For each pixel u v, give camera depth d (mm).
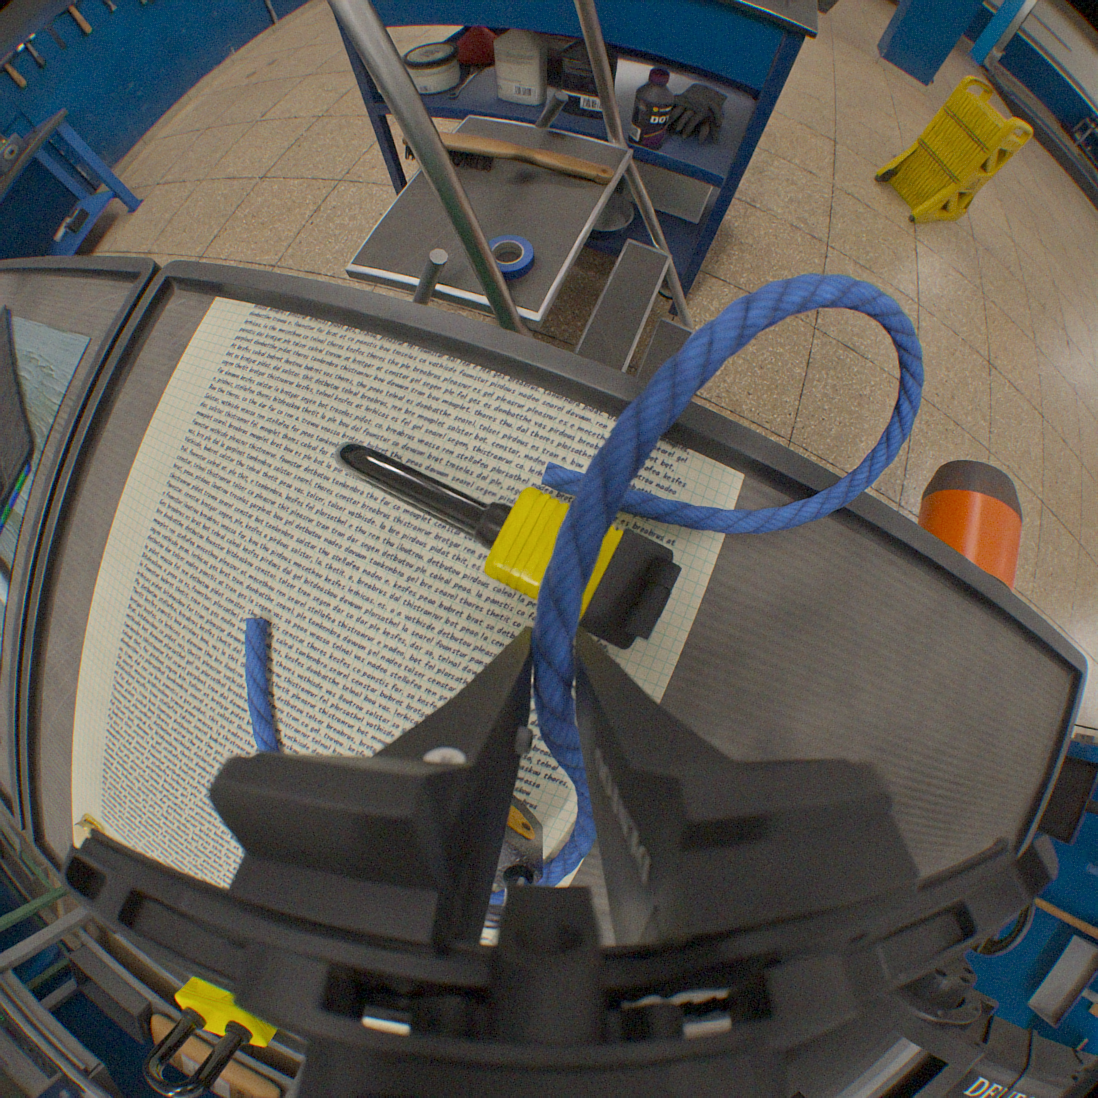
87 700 197
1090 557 1129
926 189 1100
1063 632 1108
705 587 201
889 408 1170
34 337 217
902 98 1346
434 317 197
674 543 202
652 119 612
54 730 195
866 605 200
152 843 190
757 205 1226
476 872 73
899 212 1240
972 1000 60
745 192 1231
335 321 211
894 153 1279
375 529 203
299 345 210
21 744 181
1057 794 753
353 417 207
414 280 504
